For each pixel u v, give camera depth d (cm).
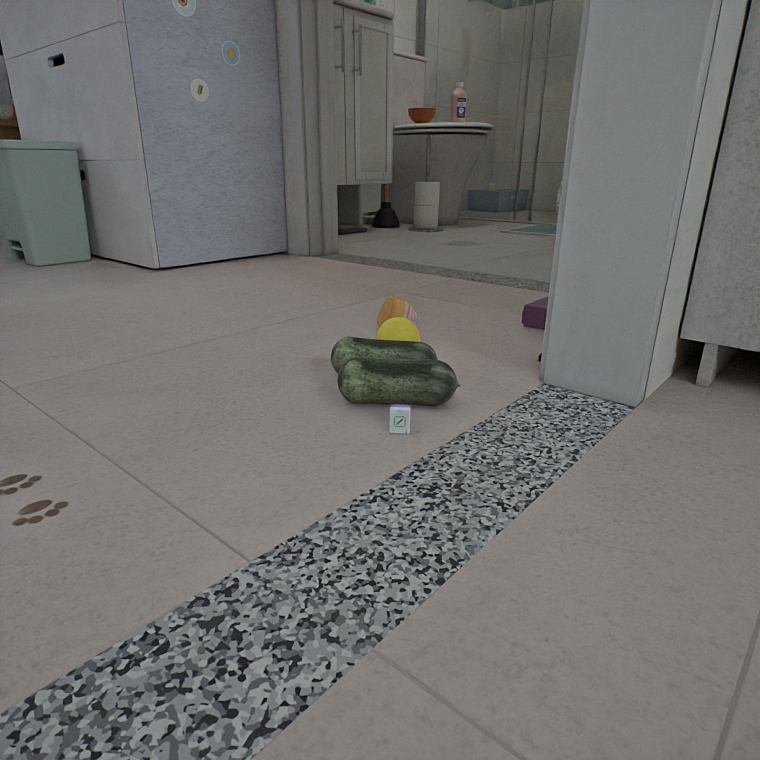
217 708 29.6
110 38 134.1
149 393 70.5
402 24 286.8
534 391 71.7
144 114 138.9
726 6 54.9
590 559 41.0
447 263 166.2
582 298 67.5
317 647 33.4
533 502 47.9
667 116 56.5
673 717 29.2
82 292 126.4
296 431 60.6
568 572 39.7
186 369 78.9
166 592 37.7
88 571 39.6
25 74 171.1
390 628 34.8
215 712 29.4
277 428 61.3
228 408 66.3
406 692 30.6
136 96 136.5
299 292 127.3
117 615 35.7
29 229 153.8
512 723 28.9
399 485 50.4
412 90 277.7
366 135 227.1
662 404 67.9
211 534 43.7
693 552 41.8
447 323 102.6
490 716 29.3
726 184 65.5
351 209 269.1
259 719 29.0
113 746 27.7
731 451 56.7
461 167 258.6
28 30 161.7
